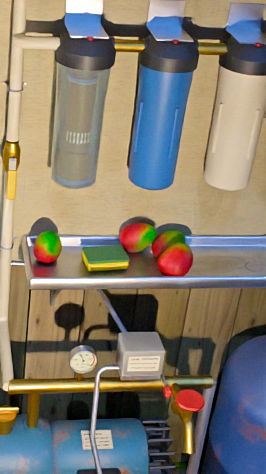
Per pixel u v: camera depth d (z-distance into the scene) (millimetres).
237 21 1776
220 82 1763
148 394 2280
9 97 1751
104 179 1919
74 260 1920
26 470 1818
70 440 1873
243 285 1872
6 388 1812
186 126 1881
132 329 2168
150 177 1797
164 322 2169
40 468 1823
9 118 1768
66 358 2183
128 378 1797
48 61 1767
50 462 1839
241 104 1741
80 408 2272
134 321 2155
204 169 1876
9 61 1756
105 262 1872
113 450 1872
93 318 2134
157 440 1898
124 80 1810
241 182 1833
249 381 1928
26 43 1661
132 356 1766
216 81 1838
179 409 1779
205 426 1924
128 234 1926
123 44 1689
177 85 1697
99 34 1670
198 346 2221
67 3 1711
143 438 1897
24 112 1815
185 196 1968
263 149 1934
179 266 1847
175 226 2004
